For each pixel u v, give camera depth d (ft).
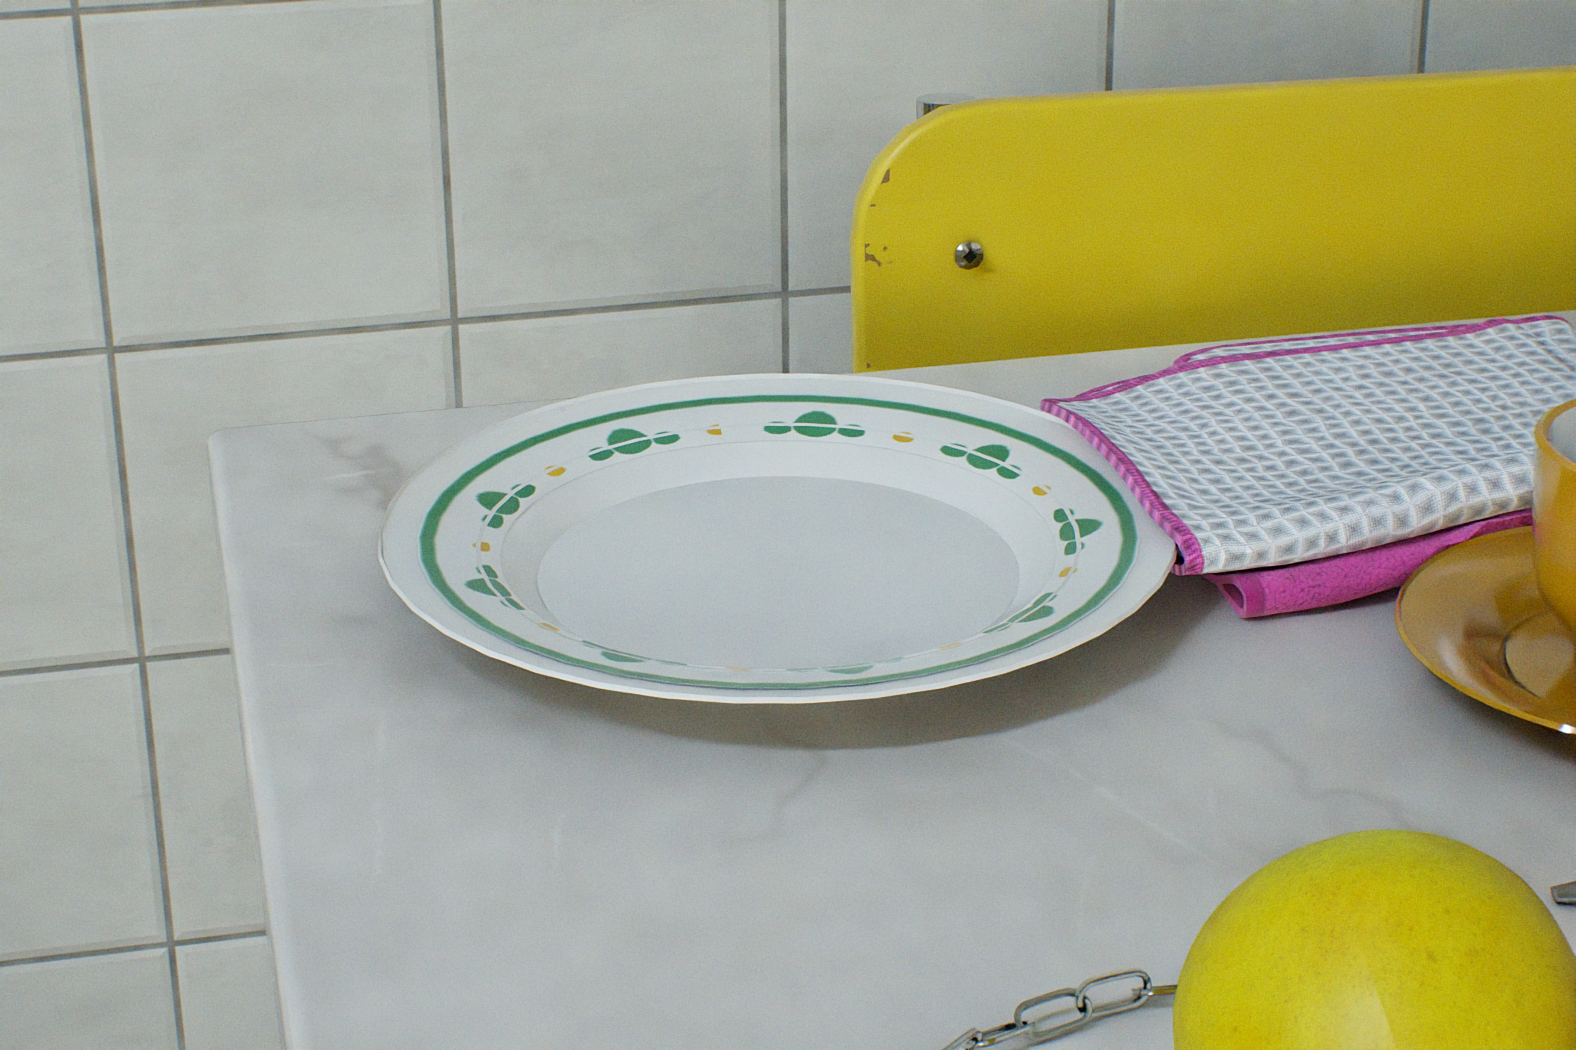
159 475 4.553
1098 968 1.958
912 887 2.050
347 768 2.207
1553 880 2.050
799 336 4.681
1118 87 4.632
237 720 4.735
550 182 4.503
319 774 2.200
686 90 4.492
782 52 4.500
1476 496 2.422
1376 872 1.598
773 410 2.684
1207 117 3.214
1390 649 2.364
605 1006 1.923
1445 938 1.571
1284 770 2.191
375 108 4.405
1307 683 2.314
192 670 4.687
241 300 4.475
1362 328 3.003
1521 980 1.573
